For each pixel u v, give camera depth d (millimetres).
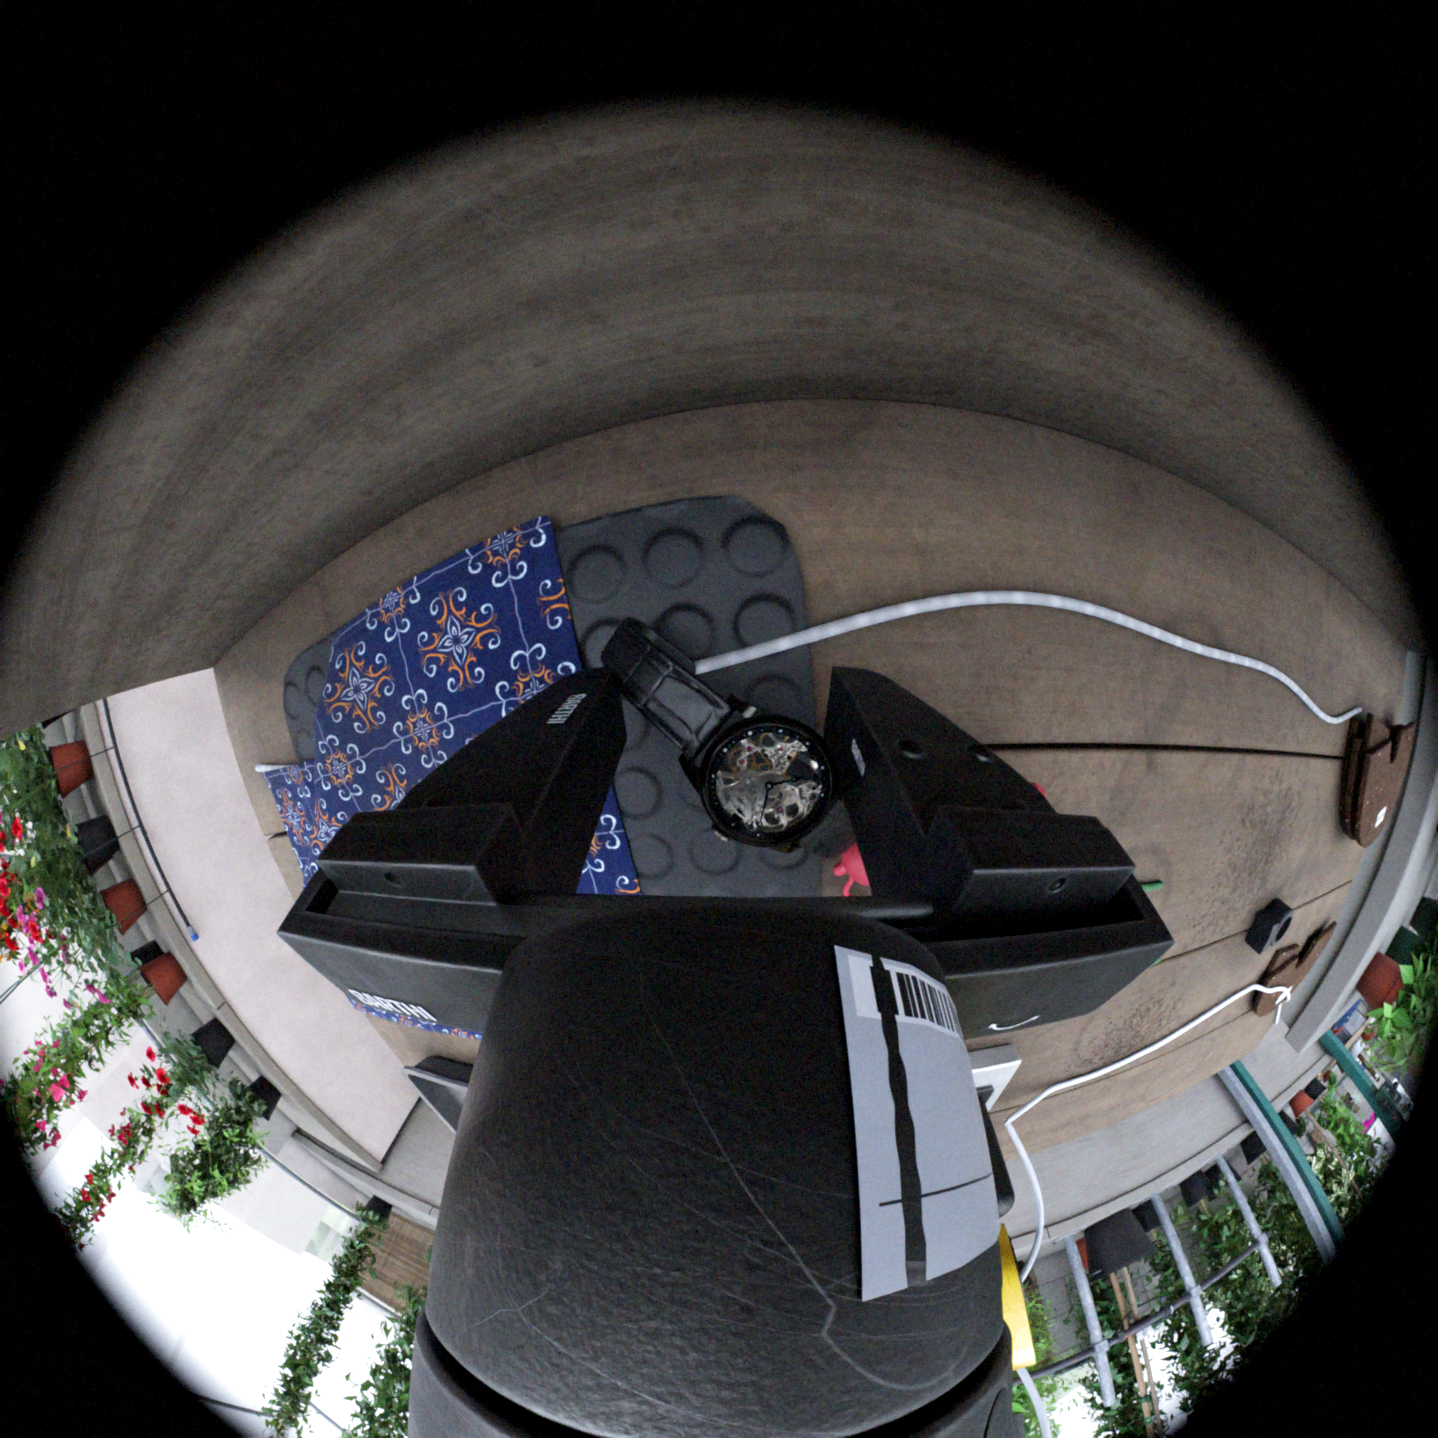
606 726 105
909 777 70
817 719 149
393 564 130
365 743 160
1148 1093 264
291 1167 1140
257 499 57
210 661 142
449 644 142
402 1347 642
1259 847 133
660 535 122
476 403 69
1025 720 137
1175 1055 232
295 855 211
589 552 126
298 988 1095
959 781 69
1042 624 119
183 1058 555
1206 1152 610
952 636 128
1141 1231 547
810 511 115
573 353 60
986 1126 200
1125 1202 671
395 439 70
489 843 51
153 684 521
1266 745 107
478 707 152
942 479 102
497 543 123
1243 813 128
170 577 55
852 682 100
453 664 146
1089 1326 387
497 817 54
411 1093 1548
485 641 141
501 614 136
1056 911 51
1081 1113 272
